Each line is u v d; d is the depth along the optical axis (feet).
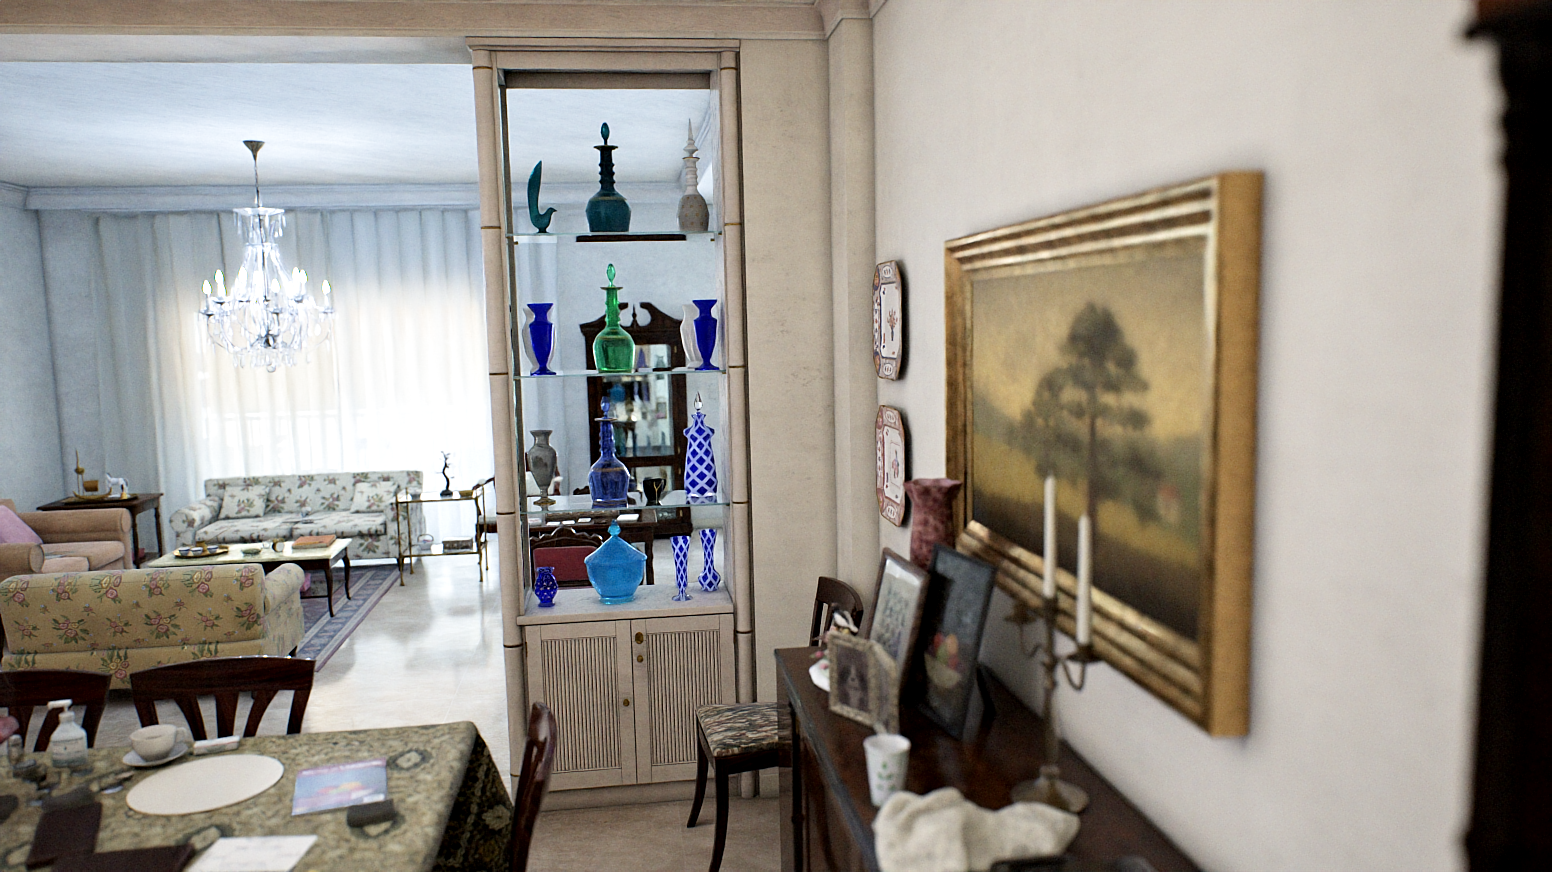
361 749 9.281
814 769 8.803
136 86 16.799
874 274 12.419
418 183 28.930
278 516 27.949
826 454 13.517
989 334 8.480
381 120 20.041
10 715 10.029
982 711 8.003
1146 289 5.939
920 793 6.658
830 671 8.046
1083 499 6.864
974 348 8.850
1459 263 3.826
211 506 27.572
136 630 17.563
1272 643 5.031
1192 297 5.468
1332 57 4.452
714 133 13.641
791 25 12.835
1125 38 6.221
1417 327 4.039
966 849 5.688
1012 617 6.875
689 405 31.504
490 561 28.204
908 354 11.157
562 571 18.407
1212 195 4.986
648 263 30.907
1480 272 3.734
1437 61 3.890
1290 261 4.783
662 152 24.673
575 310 30.784
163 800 8.336
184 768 8.939
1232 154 5.196
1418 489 4.067
